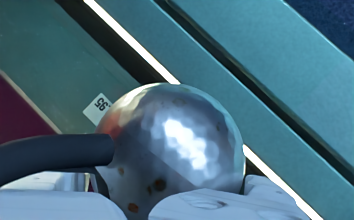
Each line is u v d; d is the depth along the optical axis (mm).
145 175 100
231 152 107
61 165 65
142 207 102
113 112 110
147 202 101
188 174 100
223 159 105
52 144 64
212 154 103
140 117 104
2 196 53
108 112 113
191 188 101
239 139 113
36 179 104
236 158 109
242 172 113
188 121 103
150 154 100
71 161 66
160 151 100
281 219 56
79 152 66
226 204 56
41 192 58
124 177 101
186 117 104
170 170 99
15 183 100
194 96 110
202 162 101
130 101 109
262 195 104
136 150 101
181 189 100
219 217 52
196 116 105
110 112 112
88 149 67
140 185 100
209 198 59
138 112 105
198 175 101
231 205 56
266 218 56
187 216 51
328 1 1137
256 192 106
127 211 104
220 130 107
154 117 103
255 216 52
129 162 101
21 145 61
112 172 103
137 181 100
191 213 52
